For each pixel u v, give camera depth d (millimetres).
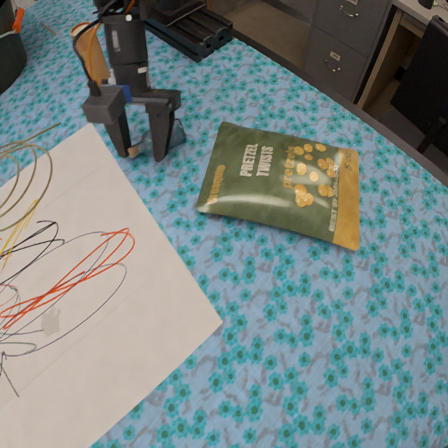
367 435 282
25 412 290
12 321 338
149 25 608
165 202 416
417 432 278
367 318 339
